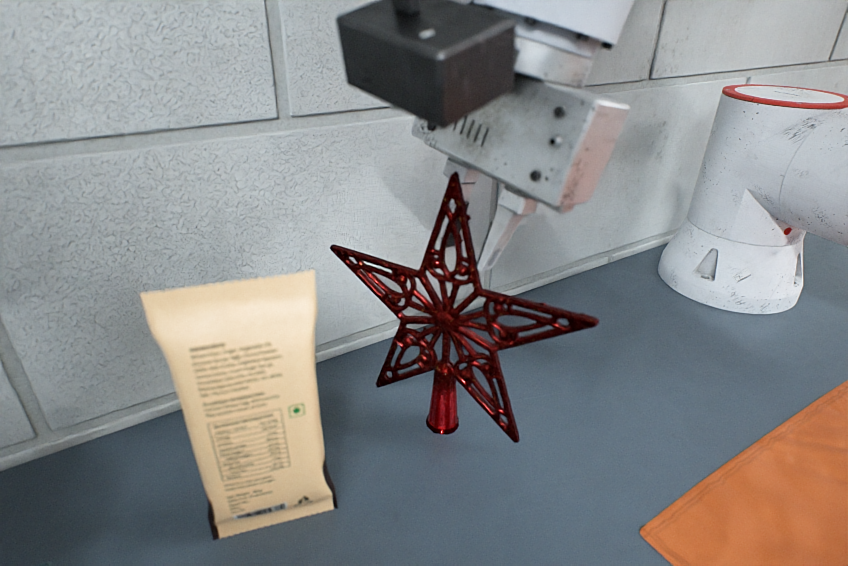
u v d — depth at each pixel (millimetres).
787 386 465
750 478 375
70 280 349
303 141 395
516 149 285
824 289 619
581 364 487
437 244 510
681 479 374
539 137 275
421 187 471
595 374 475
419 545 327
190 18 324
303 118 391
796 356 504
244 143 372
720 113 545
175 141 351
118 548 321
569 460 388
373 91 241
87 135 321
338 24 233
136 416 416
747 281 558
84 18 297
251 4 338
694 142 671
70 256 343
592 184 295
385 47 218
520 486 367
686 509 352
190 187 365
